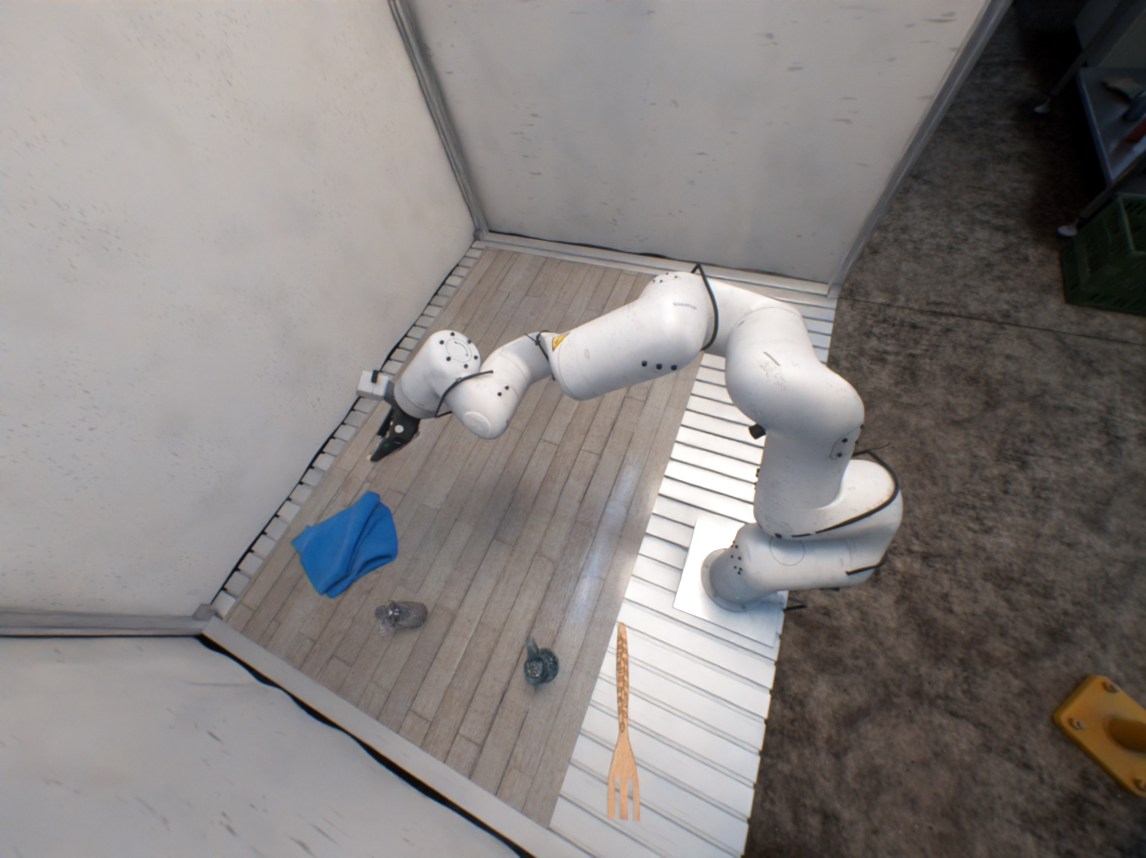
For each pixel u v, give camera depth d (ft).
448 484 3.212
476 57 3.180
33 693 1.757
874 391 5.821
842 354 6.187
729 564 2.031
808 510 1.419
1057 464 5.007
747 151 3.018
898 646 4.363
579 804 2.210
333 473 3.415
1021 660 4.159
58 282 1.921
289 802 1.800
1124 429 5.090
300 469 3.431
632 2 2.535
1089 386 5.414
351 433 3.599
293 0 2.446
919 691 4.158
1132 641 4.103
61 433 2.064
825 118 2.672
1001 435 5.272
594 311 3.879
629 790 2.179
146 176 2.081
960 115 8.562
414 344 4.018
